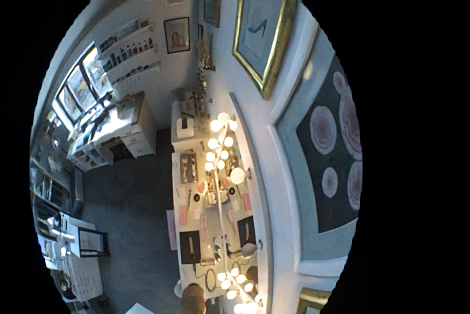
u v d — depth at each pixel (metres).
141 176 2.067
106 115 1.468
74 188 1.566
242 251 0.294
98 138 1.337
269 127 0.245
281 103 0.178
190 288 0.736
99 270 1.282
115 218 1.766
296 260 0.127
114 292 1.164
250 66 0.266
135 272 1.436
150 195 1.944
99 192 1.935
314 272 0.059
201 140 1.292
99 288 0.987
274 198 0.273
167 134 2.378
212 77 0.810
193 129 1.196
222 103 0.683
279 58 0.140
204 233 1.035
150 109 1.937
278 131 0.220
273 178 0.277
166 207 1.875
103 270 1.313
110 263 1.416
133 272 1.430
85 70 0.807
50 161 0.808
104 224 1.698
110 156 2.088
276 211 0.261
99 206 1.823
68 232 0.724
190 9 0.679
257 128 0.340
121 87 1.307
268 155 0.296
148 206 1.876
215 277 0.879
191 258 0.959
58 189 1.282
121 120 1.407
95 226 1.651
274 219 0.268
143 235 1.697
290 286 0.128
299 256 0.121
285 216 0.217
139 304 1.173
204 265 0.887
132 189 1.978
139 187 1.993
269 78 0.196
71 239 0.655
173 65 1.349
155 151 2.239
